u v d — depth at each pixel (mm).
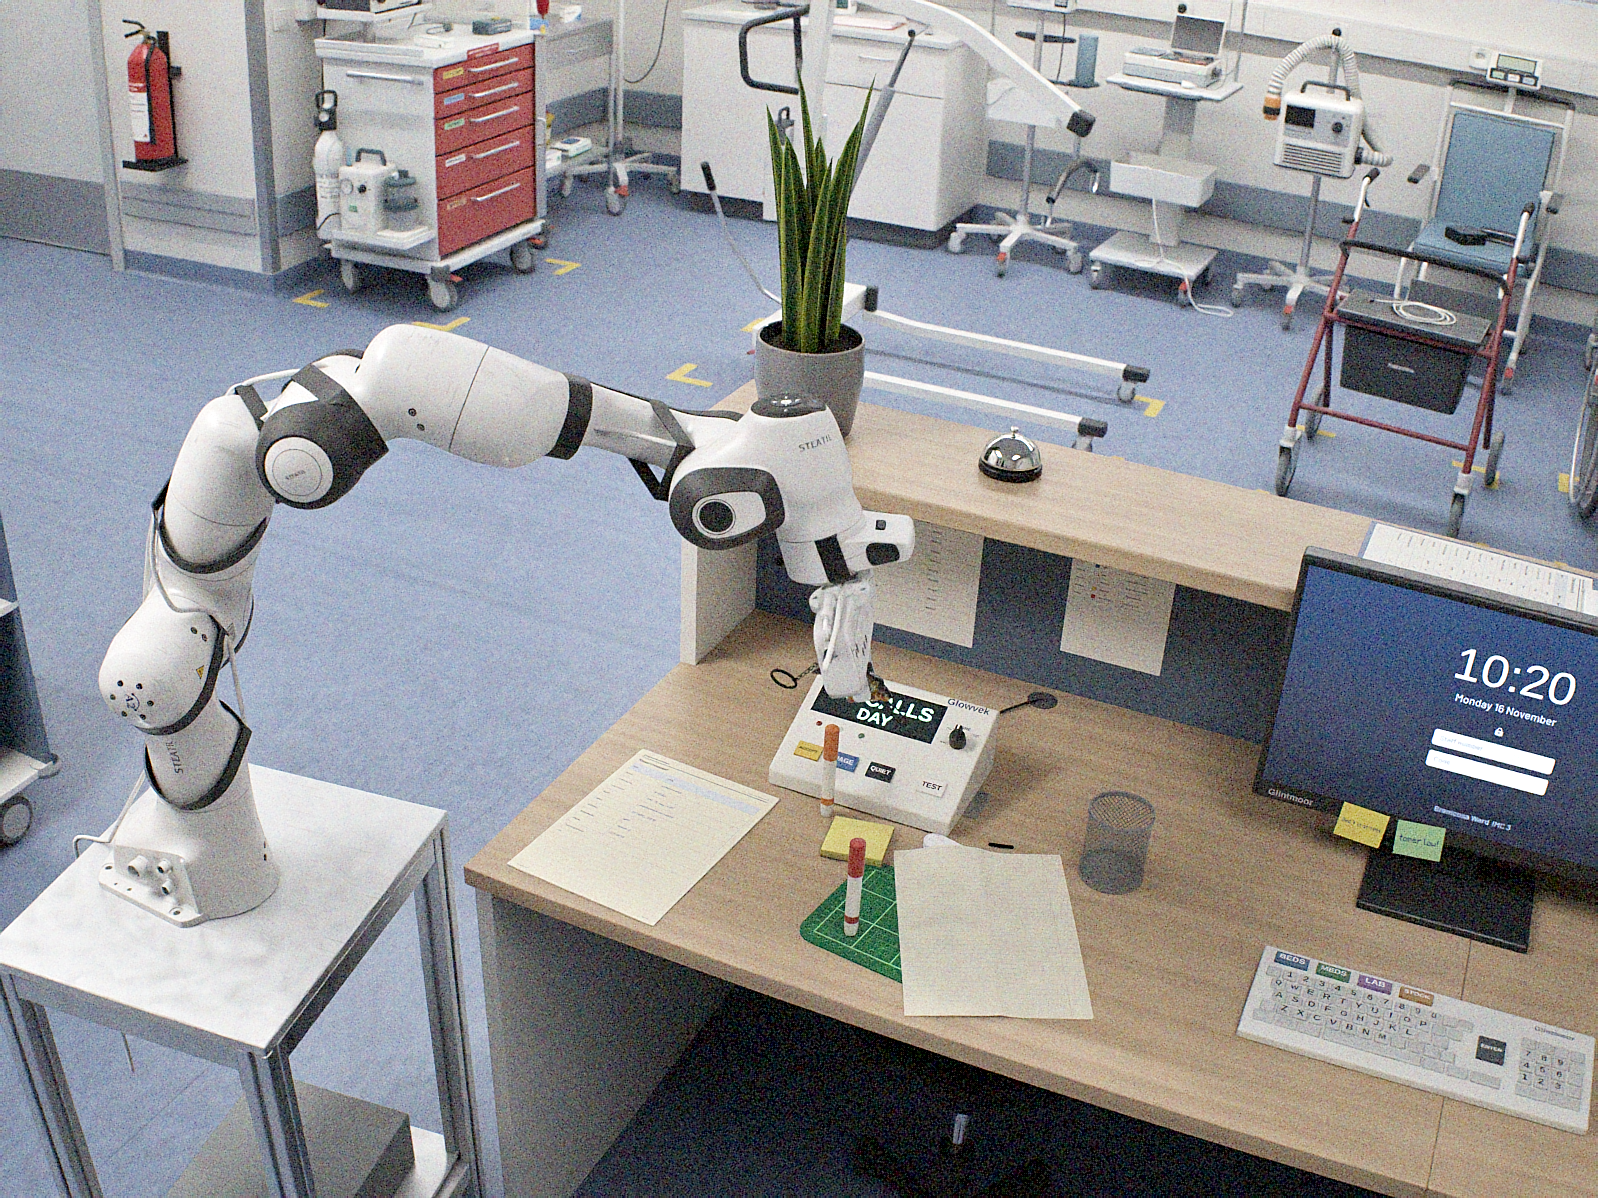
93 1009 1707
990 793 2124
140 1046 2627
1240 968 1831
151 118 5675
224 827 1784
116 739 3425
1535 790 1835
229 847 1797
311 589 4054
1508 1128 1604
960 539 2321
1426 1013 1740
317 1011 1756
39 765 3073
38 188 6492
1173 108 6321
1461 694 1829
